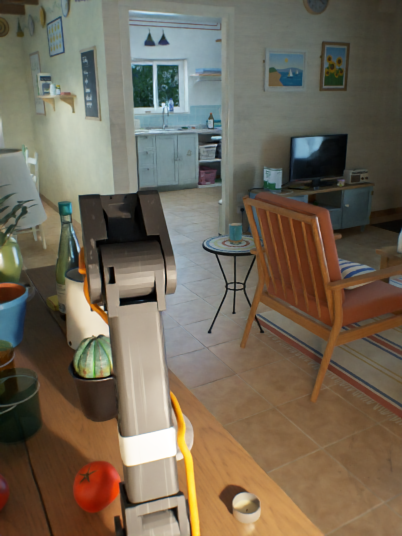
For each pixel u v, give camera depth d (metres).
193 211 6.324
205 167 8.320
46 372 1.019
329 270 2.273
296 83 4.832
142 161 7.300
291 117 4.923
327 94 5.066
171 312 3.375
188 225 5.642
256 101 4.677
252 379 2.567
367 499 1.798
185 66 7.914
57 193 6.220
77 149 5.054
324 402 2.368
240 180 4.826
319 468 1.950
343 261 2.682
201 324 3.192
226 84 4.477
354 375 2.584
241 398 2.407
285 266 2.593
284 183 5.100
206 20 7.632
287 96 4.833
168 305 3.489
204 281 3.932
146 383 0.485
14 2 5.395
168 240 0.499
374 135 5.541
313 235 2.153
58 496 0.702
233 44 4.393
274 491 0.706
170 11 4.053
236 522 0.656
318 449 2.057
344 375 2.586
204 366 2.696
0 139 1.579
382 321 2.458
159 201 0.526
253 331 3.089
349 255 4.528
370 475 1.911
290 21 4.627
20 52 6.664
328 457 2.009
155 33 7.484
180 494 0.492
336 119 5.211
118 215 0.529
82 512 0.674
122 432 0.484
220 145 7.898
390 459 1.994
